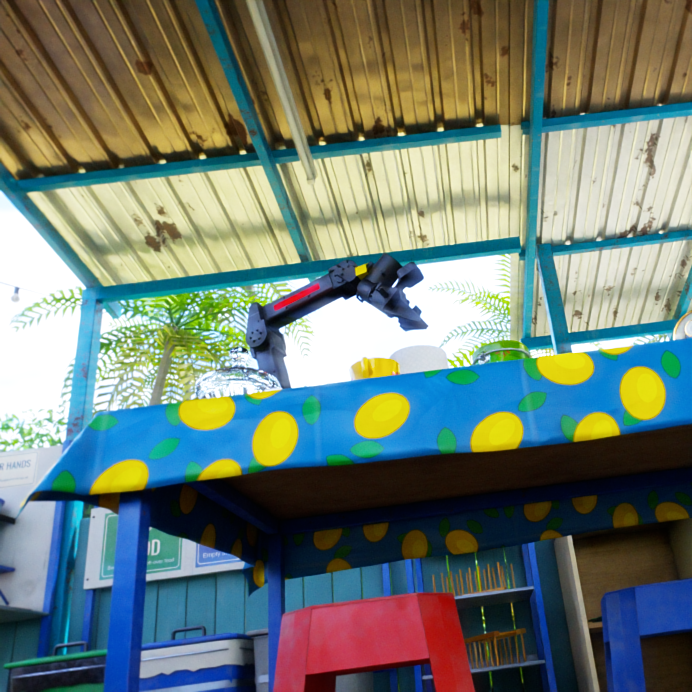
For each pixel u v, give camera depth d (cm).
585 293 442.9
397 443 88.8
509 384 92.4
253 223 355.4
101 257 365.7
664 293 453.6
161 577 295.0
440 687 85.2
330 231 367.2
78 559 307.0
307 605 296.5
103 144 305.5
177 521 117.3
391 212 360.6
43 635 286.8
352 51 280.1
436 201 357.7
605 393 91.4
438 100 308.3
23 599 293.6
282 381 149.9
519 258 397.4
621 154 344.0
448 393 91.9
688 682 274.9
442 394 91.8
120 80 281.5
